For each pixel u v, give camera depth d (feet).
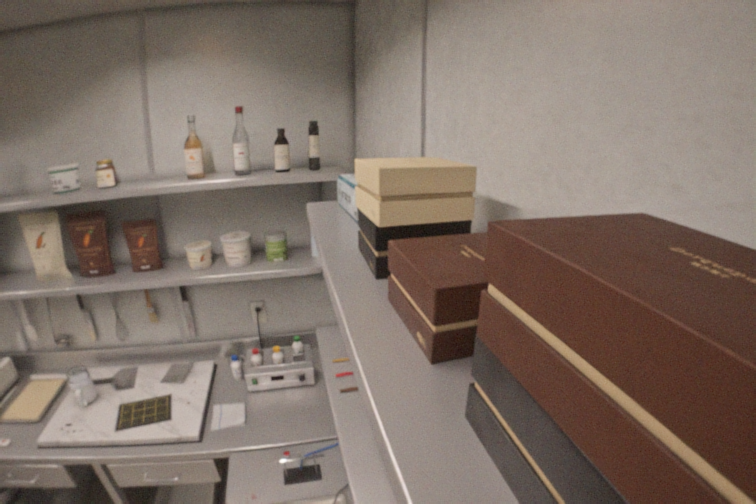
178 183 4.119
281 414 4.636
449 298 0.966
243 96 4.754
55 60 3.800
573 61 1.189
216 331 5.708
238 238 4.745
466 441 0.748
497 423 0.670
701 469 0.271
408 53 2.854
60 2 3.110
